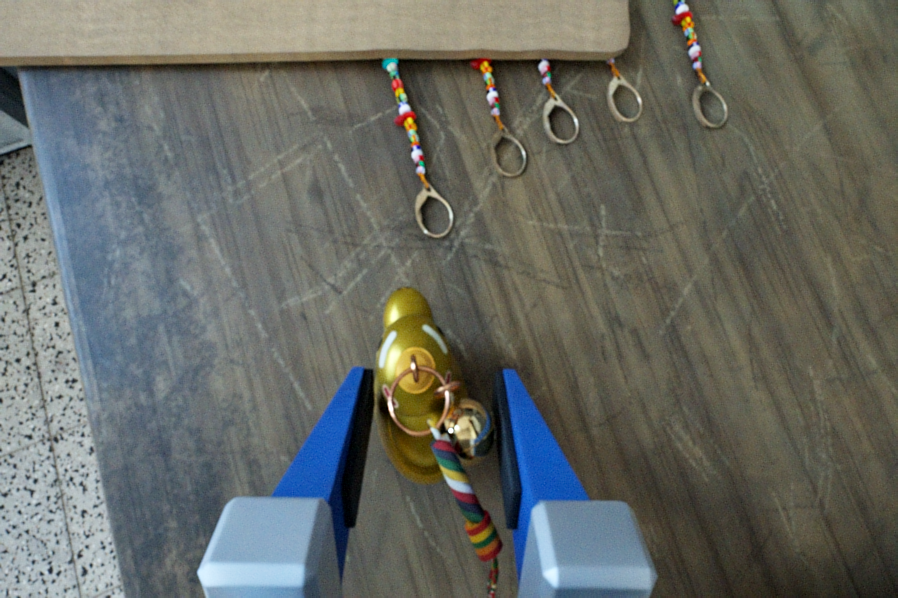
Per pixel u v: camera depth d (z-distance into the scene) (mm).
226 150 141
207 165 140
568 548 63
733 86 152
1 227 1038
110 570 933
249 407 129
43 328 1006
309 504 67
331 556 70
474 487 128
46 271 1026
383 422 105
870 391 137
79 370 130
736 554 128
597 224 142
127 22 141
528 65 150
